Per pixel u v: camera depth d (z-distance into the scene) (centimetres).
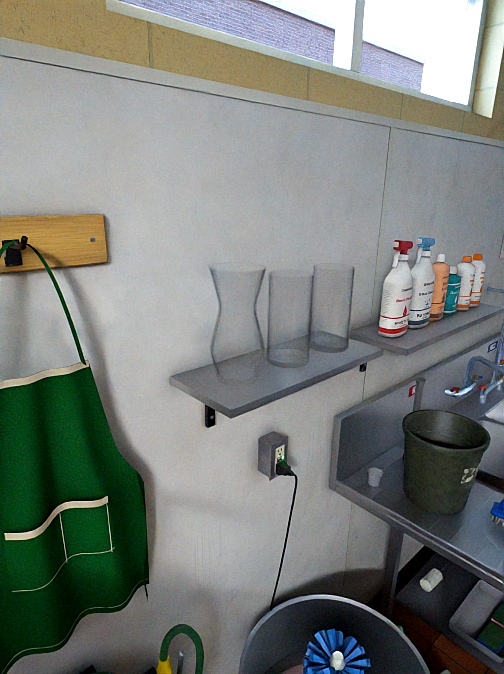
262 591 137.7
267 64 91.4
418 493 134.8
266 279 105.9
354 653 114.1
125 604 92.4
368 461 158.6
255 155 94.7
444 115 142.4
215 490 111.9
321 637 117.7
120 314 82.5
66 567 84.1
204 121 84.6
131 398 88.6
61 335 76.0
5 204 65.7
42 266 69.7
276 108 95.5
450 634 171.9
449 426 144.5
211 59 82.7
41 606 78.9
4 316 69.3
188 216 87.2
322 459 142.6
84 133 70.7
